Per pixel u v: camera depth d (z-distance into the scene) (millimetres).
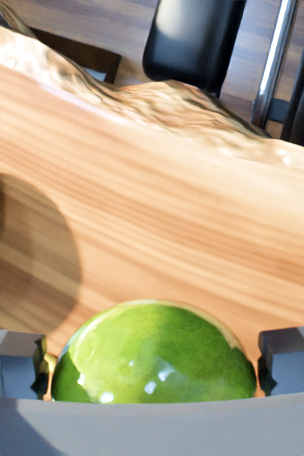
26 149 283
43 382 109
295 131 503
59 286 259
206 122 258
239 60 1040
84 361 102
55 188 272
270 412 68
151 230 249
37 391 101
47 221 270
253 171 238
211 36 343
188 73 343
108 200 260
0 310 269
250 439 61
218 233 237
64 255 262
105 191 262
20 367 100
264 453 57
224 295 230
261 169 237
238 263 231
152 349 103
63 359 108
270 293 223
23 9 1250
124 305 122
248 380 108
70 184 269
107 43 1149
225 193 241
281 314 218
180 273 239
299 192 229
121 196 258
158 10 361
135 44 1125
